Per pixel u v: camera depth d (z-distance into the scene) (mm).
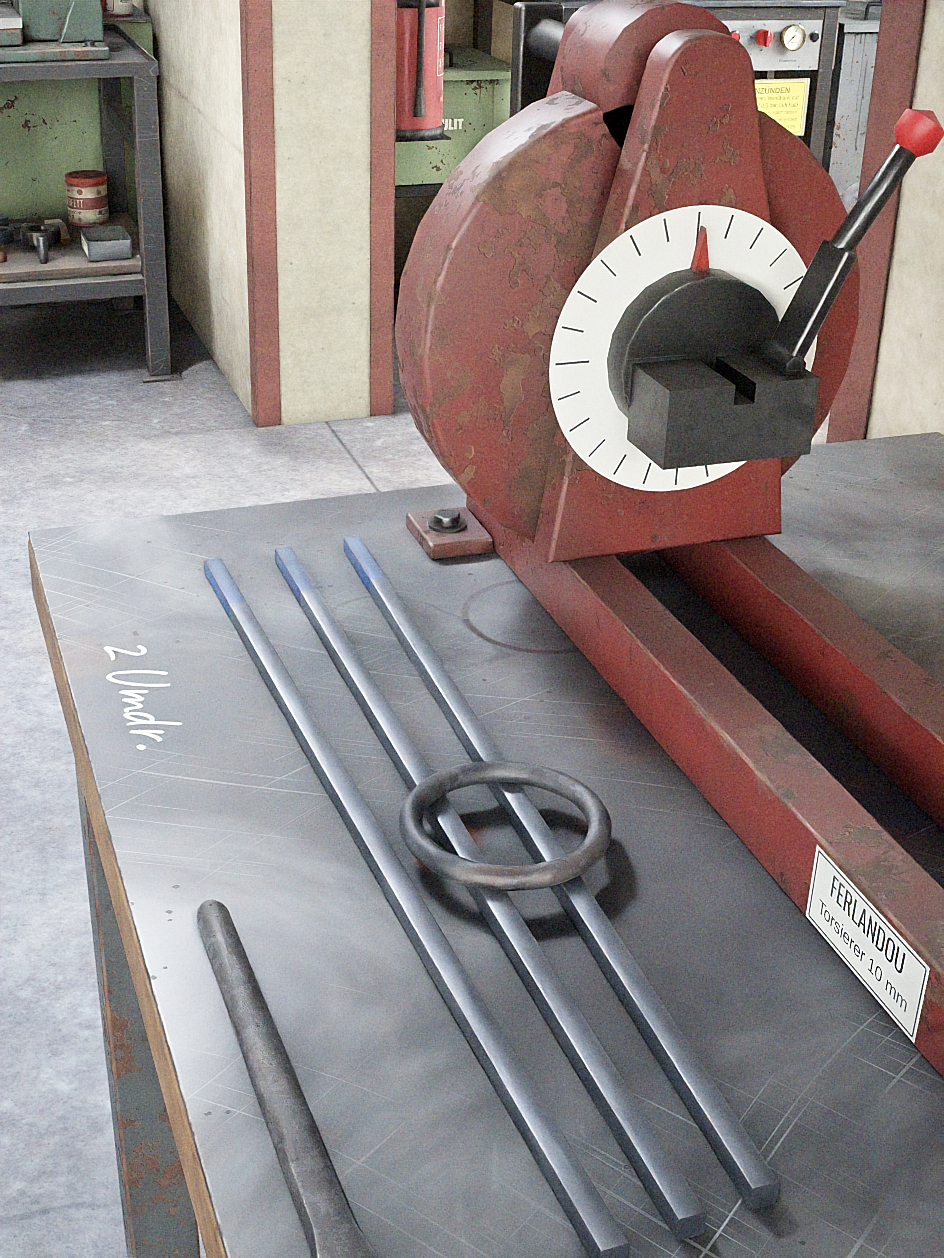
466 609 902
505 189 803
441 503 1031
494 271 821
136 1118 1128
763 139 837
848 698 784
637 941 649
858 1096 574
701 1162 545
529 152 799
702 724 732
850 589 938
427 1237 514
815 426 928
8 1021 1853
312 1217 504
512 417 861
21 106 4045
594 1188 521
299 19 3187
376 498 1035
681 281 794
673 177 786
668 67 761
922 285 1196
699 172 790
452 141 3918
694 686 751
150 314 3729
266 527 991
